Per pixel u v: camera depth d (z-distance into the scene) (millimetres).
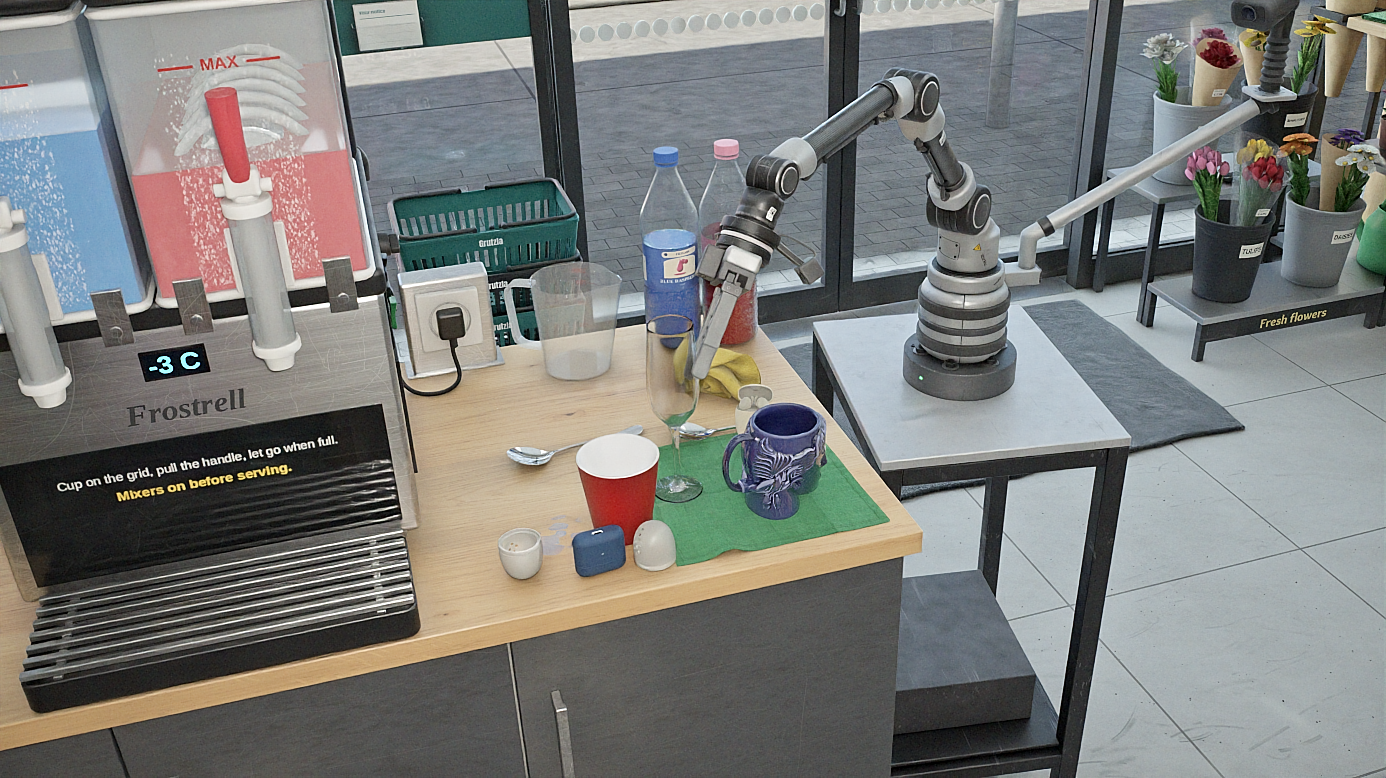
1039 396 1902
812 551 1348
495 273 2937
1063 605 2648
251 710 1243
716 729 1448
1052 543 2843
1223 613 2606
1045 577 2734
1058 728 2094
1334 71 3817
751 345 1784
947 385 1888
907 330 2113
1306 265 3655
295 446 1260
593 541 1298
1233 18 1754
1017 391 1917
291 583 1248
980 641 2180
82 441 1193
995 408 1874
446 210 3115
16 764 1190
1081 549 2819
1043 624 2596
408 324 1694
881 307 3966
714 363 1641
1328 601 2628
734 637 1390
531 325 3016
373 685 1273
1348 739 2278
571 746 1393
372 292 1200
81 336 1135
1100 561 1895
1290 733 2297
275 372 1220
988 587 2312
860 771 1557
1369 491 2983
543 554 1358
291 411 1244
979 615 2242
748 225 1363
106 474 1213
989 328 1863
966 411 1868
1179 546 2817
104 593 1261
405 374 1738
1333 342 3671
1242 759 2246
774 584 1346
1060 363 1993
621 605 1296
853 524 1388
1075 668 1997
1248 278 3568
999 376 1889
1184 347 3671
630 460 1391
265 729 1258
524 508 1437
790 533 1377
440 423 1615
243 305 1167
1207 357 3611
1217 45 3498
